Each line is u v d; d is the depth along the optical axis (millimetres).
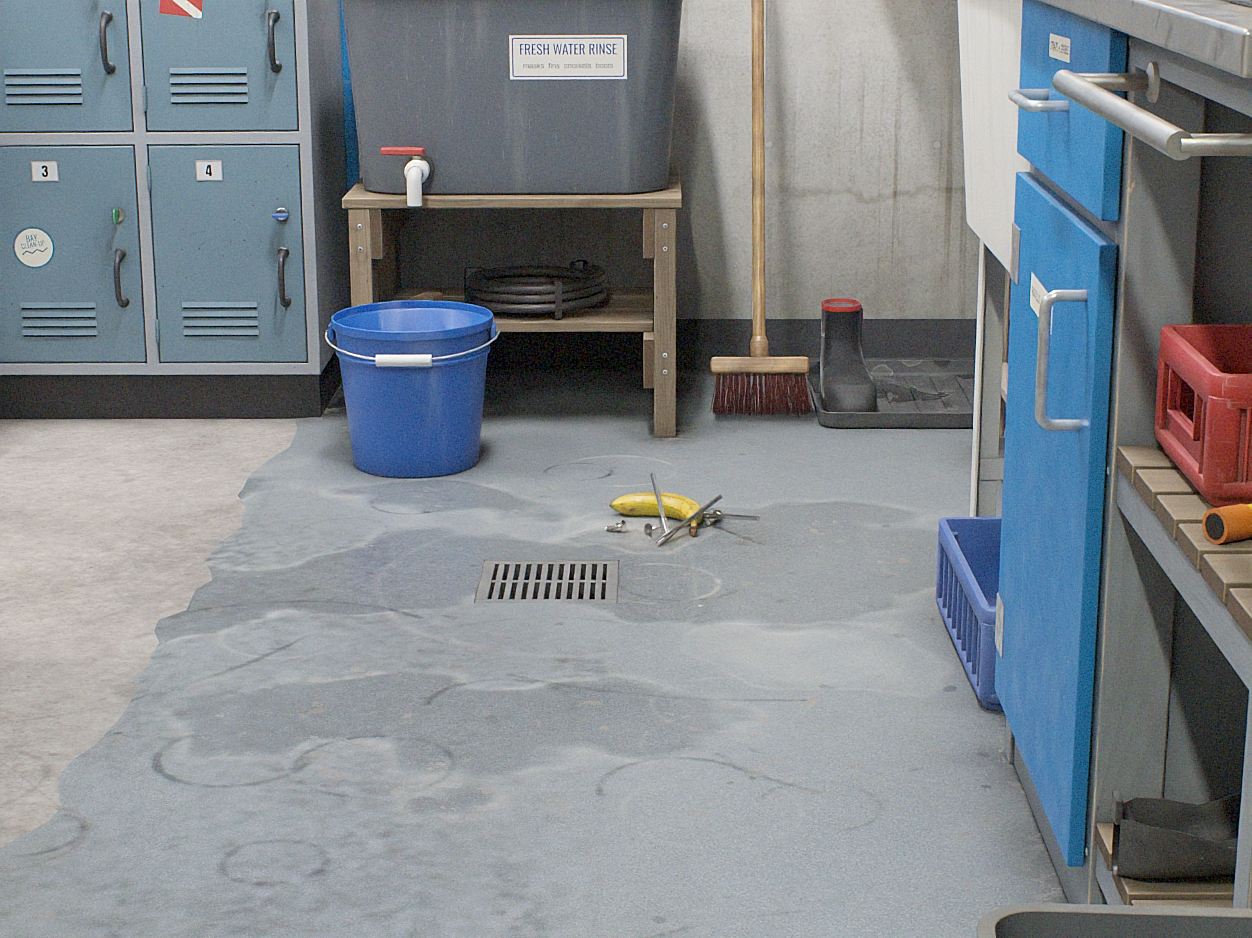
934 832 2405
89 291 4111
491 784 2535
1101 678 2057
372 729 2696
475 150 3929
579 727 2700
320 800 2493
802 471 3816
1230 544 1708
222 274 4100
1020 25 2480
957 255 4525
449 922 2207
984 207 2814
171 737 2673
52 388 4190
